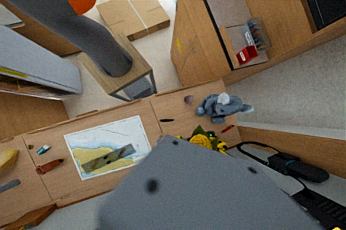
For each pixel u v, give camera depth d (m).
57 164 0.371
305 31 0.284
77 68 1.097
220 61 0.451
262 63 0.423
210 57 0.506
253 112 0.829
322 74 0.408
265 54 0.402
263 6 0.351
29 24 0.706
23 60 0.620
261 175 0.061
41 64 0.727
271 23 0.350
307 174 0.213
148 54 1.223
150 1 1.119
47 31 0.792
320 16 0.250
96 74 0.517
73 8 0.213
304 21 0.278
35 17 0.212
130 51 0.537
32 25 0.718
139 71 0.544
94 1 0.231
